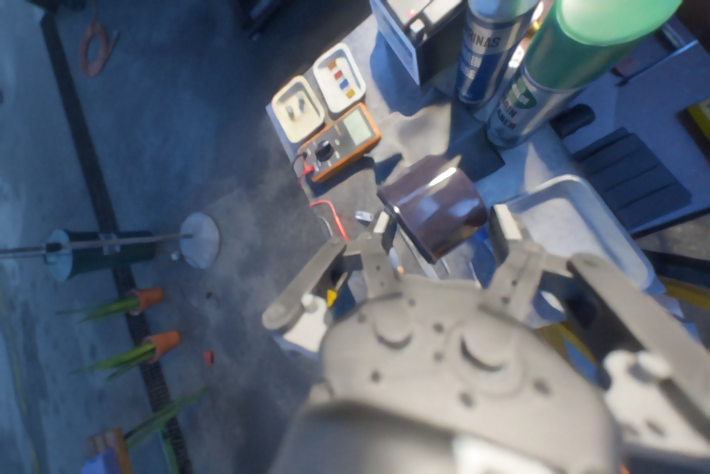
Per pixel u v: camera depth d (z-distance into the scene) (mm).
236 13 1287
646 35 126
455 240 136
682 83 391
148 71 1702
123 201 1834
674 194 379
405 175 144
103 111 1927
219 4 1436
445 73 358
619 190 403
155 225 1688
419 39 285
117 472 1069
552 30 143
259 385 1349
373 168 402
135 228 1778
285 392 1282
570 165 304
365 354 69
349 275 128
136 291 1531
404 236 378
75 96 2115
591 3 131
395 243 389
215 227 1445
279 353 1294
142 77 1729
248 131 1361
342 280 123
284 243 1275
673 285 604
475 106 340
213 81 1461
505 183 331
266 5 1258
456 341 67
